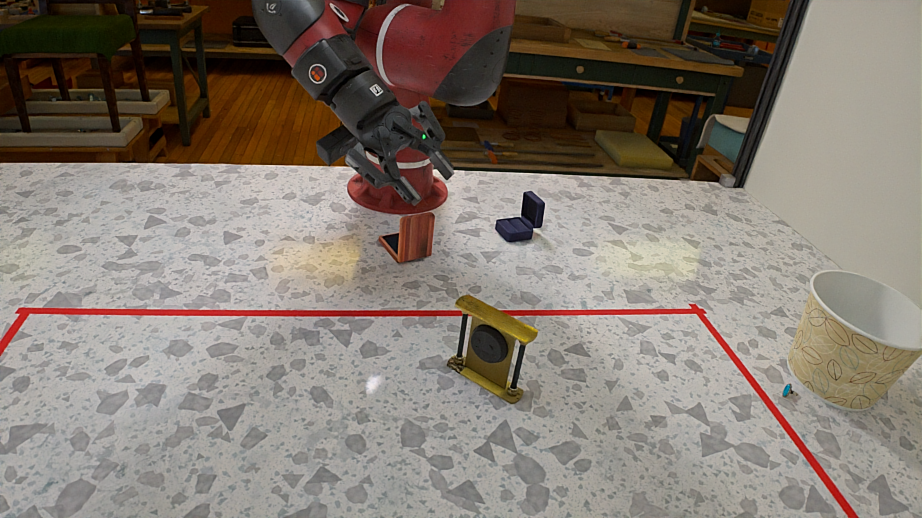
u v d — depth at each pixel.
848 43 1.061
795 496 0.605
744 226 1.214
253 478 0.558
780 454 0.658
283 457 0.585
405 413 0.659
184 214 0.991
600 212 1.186
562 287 0.925
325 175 1.191
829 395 0.736
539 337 0.808
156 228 0.941
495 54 0.809
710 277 1.007
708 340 0.844
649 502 0.585
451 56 0.805
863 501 0.603
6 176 1.044
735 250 1.110
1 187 1.004
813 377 0.748
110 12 2.812
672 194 1.318
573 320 0.851
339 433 0.622
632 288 0.946
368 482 0.572
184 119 3.112
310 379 0.687
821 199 1.152
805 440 0.682
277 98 4.116
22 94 2.215
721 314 0.908
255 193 1.088
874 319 0.795
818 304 0.725
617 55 2.601
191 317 0.757
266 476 0.563
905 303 0.754
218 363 0.690
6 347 0.660
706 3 5.489
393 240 0.989
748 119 2.264
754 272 1.042
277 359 0.710
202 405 0.630
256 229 0.974
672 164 3.193
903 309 0.756
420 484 0.578
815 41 1.150
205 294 0.804
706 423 0.694
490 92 0.858
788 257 1.112
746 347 0.838
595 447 0.645
